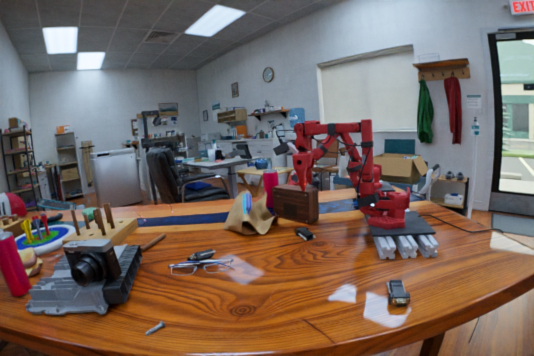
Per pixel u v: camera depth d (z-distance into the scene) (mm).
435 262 422
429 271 398
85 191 5102
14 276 328
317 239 598
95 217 691
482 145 2302
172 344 286
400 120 3104
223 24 3909
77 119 4830
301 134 606
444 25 2298
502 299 296
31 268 417
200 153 3468
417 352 892
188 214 864
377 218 558
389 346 285
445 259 424
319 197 963
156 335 300
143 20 3245
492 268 354
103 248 352
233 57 5396
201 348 281
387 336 280
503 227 1874
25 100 3637
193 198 2247
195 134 7019
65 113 4616
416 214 591
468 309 288
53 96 4364
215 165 2456
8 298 320
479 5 1912
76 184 4953
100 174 3493
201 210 903
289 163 4191
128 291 393
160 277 459
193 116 6915
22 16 1991
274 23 4070
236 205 731
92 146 5055
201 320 338
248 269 484
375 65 3192
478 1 1903
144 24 3390
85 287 342
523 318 837
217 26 3964
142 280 446
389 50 2948
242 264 506
